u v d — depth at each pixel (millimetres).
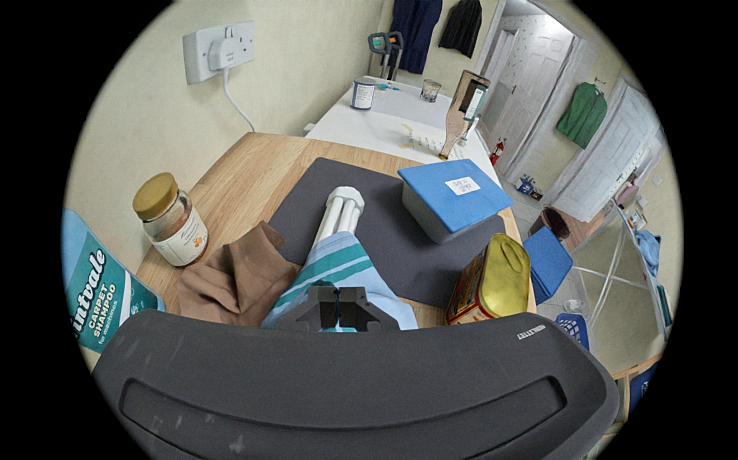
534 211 2065
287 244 263
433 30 1220
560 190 2078
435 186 292
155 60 107
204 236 226
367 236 292
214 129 299
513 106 2114
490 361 61
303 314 93
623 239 942
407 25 1157
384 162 402
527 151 1910
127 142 128
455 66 1450
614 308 1000
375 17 1091
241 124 375
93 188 93
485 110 3177
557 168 1938
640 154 1170
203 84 221
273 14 268
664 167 486
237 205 286
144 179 179
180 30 111
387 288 243
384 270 267
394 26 1194
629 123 965
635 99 702
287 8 293
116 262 103
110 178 117
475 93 382
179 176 251
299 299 141
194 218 200
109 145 100
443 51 1362
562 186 2014
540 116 1638
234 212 278
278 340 65
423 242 303
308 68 569
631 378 477
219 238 250
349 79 1130
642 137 948
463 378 56
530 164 2027
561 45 994
